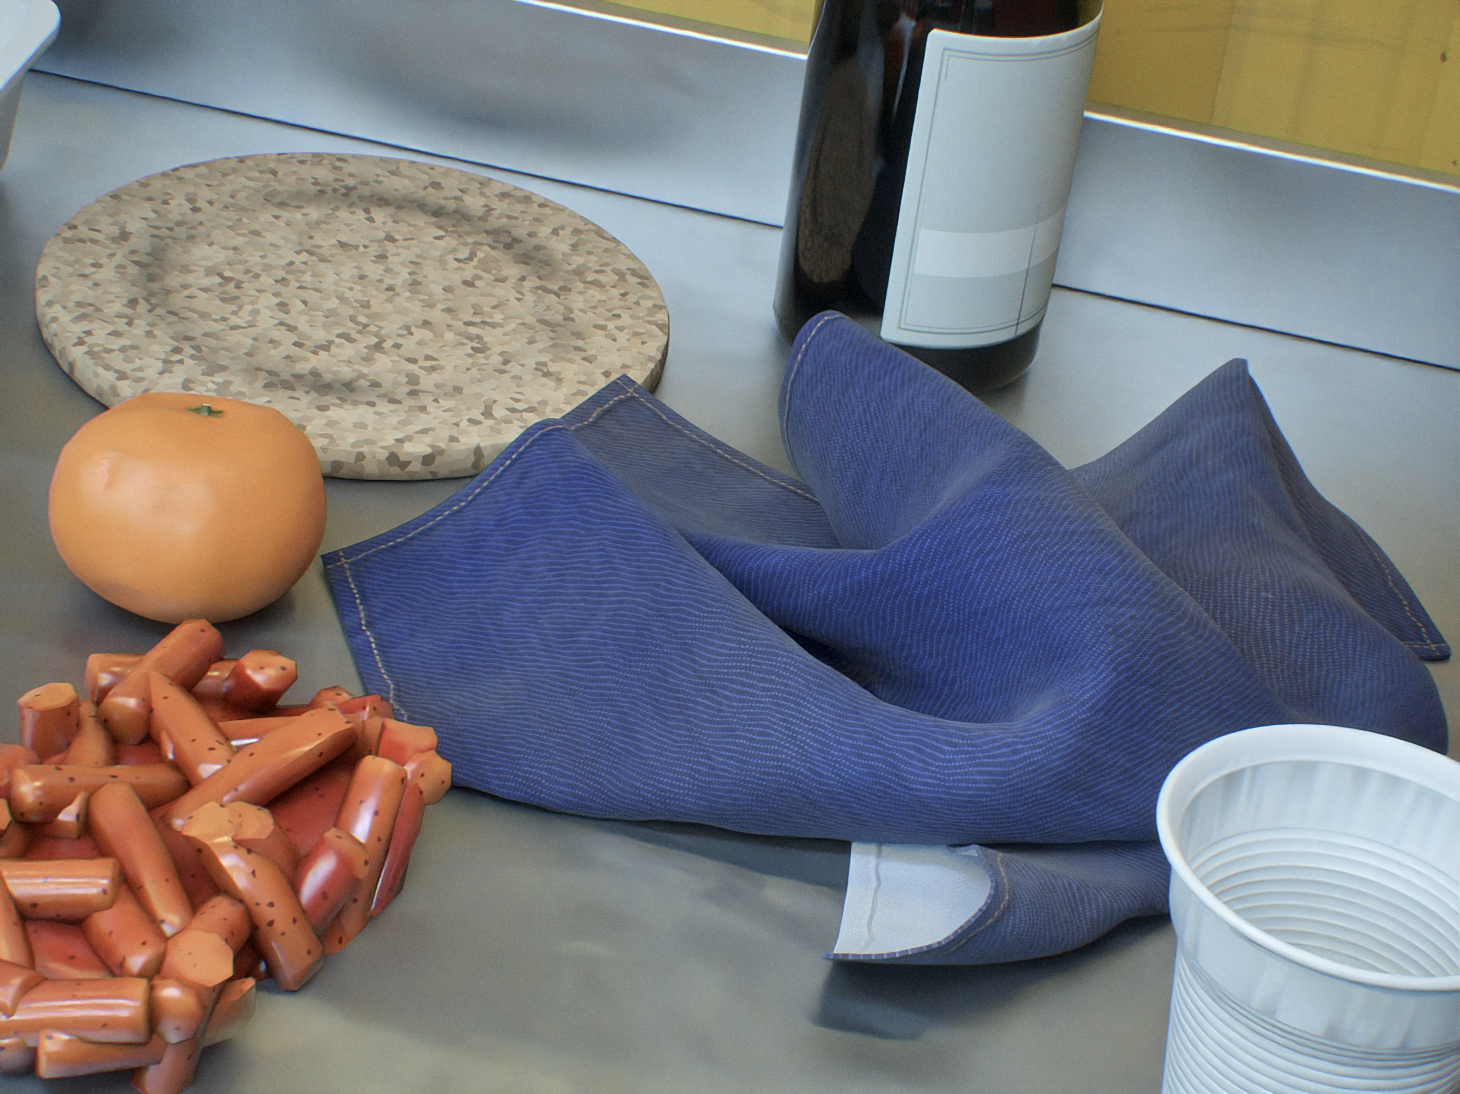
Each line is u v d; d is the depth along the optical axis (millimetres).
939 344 970
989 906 729
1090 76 962
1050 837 778
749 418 962
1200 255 1047
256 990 716
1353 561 929
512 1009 721
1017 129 939
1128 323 1047
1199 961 663
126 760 756
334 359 939
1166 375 1020
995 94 931
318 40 1075
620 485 829
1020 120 938
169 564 805
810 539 904
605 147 1072
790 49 1045
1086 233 1052
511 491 848
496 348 957
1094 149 1038
